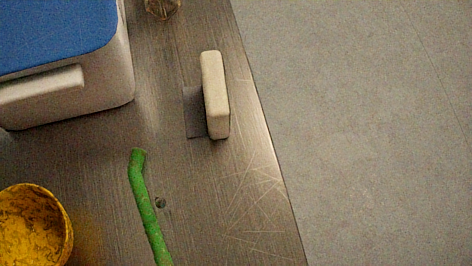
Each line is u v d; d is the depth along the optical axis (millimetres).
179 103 435
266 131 424
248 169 408
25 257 358
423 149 1380
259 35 1547
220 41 466
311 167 1349
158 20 477
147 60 455
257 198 397
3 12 327
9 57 308
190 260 373
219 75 376
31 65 307
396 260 1231
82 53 312
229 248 378
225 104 366
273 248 379
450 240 1254
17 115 381
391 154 1371
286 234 384
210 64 380
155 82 444
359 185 1327
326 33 1558
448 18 1616
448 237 1258
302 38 1546
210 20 477
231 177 405
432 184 1330
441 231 1266
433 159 1366
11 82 316
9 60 307
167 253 363
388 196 1313
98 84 370
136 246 376
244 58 458
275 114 1420
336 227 1272
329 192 1317
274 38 1543
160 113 430
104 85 375
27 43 314
